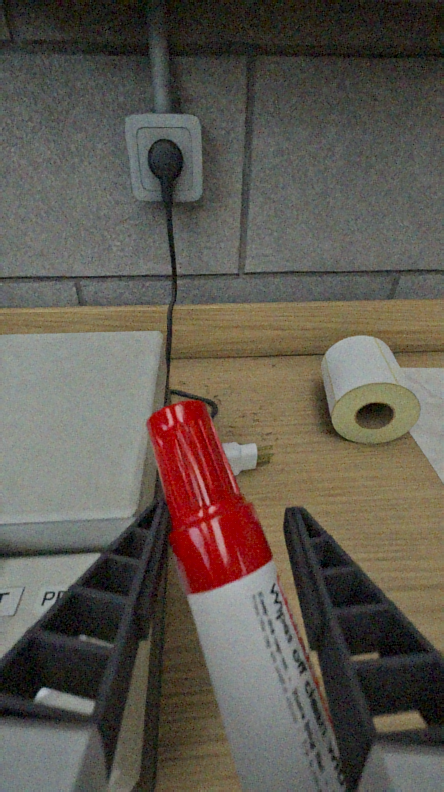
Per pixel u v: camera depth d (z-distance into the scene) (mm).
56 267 477
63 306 513
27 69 352
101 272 485
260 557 75
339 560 75
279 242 474
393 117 394
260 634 68
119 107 375
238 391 460
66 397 212
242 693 65
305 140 403
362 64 364
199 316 485
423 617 240
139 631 63
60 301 508
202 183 387
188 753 186
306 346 527
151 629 167
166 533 83
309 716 64
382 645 64
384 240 480
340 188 436
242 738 63
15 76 354
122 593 74
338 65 364
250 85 370
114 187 421
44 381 226
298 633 73
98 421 193
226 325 496
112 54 349
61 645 54
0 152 393
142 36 342
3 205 426
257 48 352
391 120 396
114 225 448
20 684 54
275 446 376
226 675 67
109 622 64
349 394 341
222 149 404
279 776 60
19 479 160
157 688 186
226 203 440
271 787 60
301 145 406
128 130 352
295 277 506
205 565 72
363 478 340
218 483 82
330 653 58
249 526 78
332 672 56
